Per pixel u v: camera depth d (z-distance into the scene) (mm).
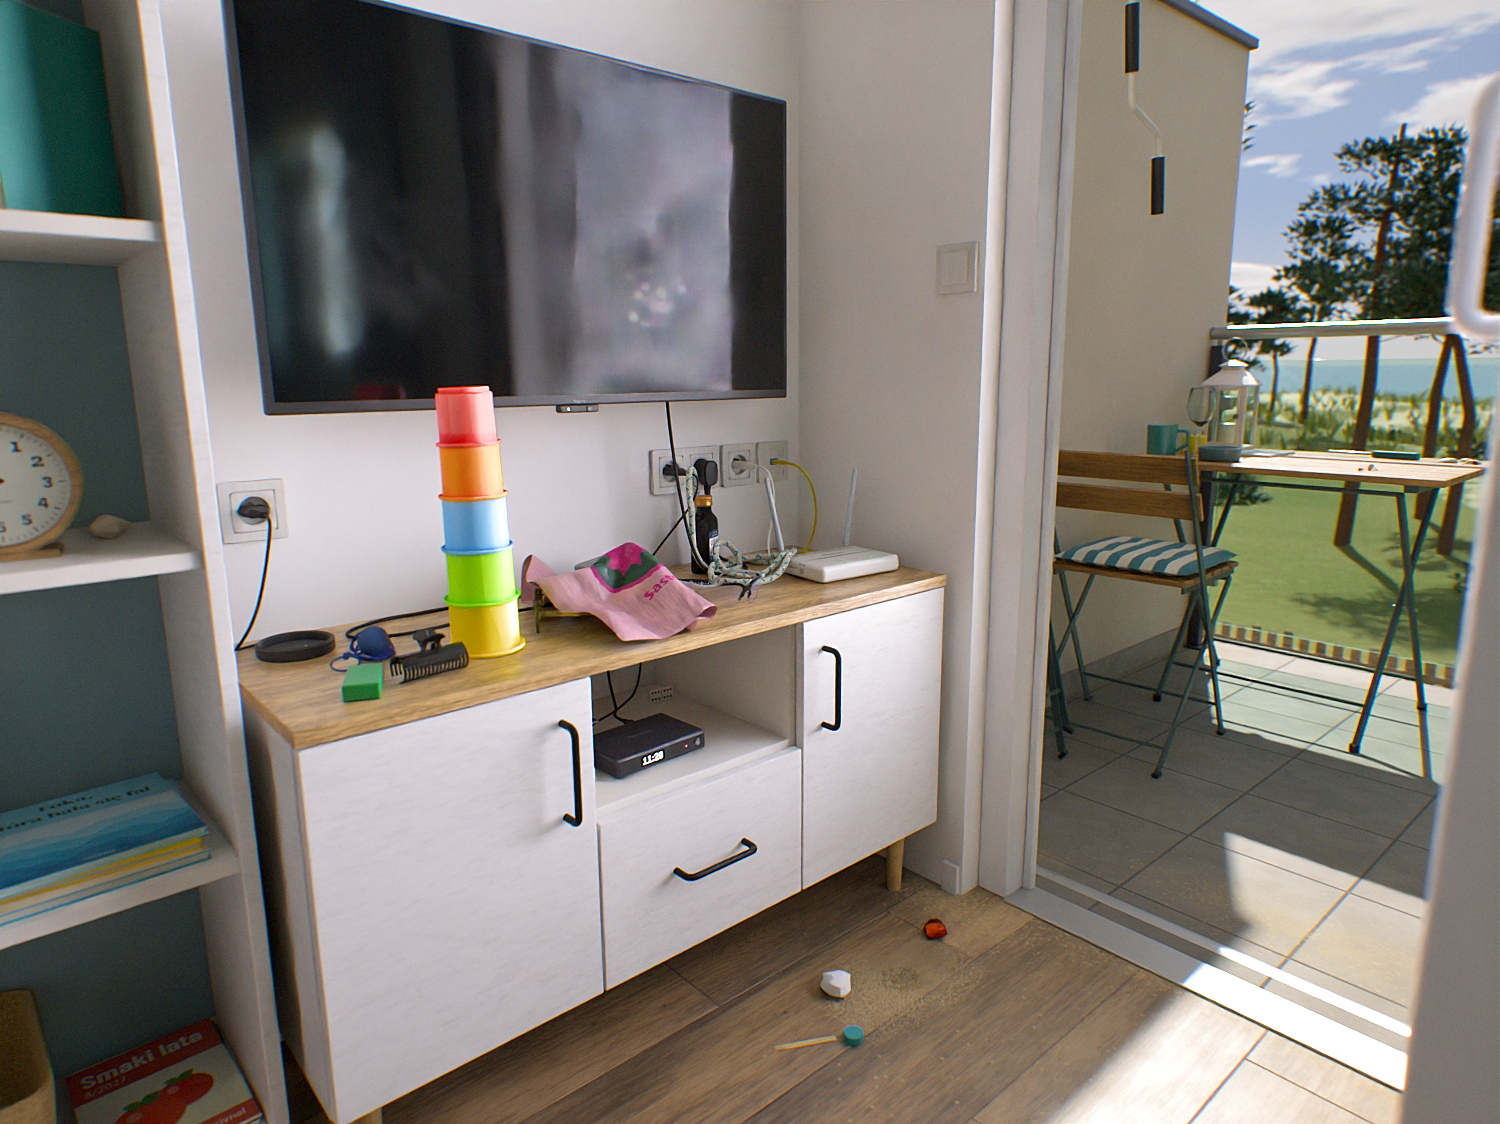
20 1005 1138
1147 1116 1248
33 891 955
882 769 1632
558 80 1361
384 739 1031
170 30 1142
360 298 1220
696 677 1662
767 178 1644
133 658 1200
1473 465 2464
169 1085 1176
